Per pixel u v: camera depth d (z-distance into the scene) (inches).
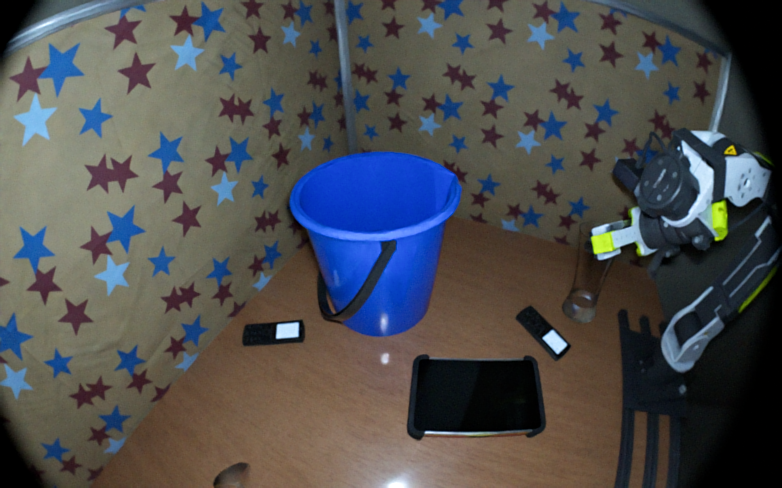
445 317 21.92
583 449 11.88
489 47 20.05
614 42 13.90
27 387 6.55
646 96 14.71
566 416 14.03
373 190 23.23
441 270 26.00
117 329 13.04
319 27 22.23
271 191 23.82
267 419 16.06
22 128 5.70
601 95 17.26
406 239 14.76
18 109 5.14
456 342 20.04
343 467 13.62
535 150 23.56
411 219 23.64
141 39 9.96
